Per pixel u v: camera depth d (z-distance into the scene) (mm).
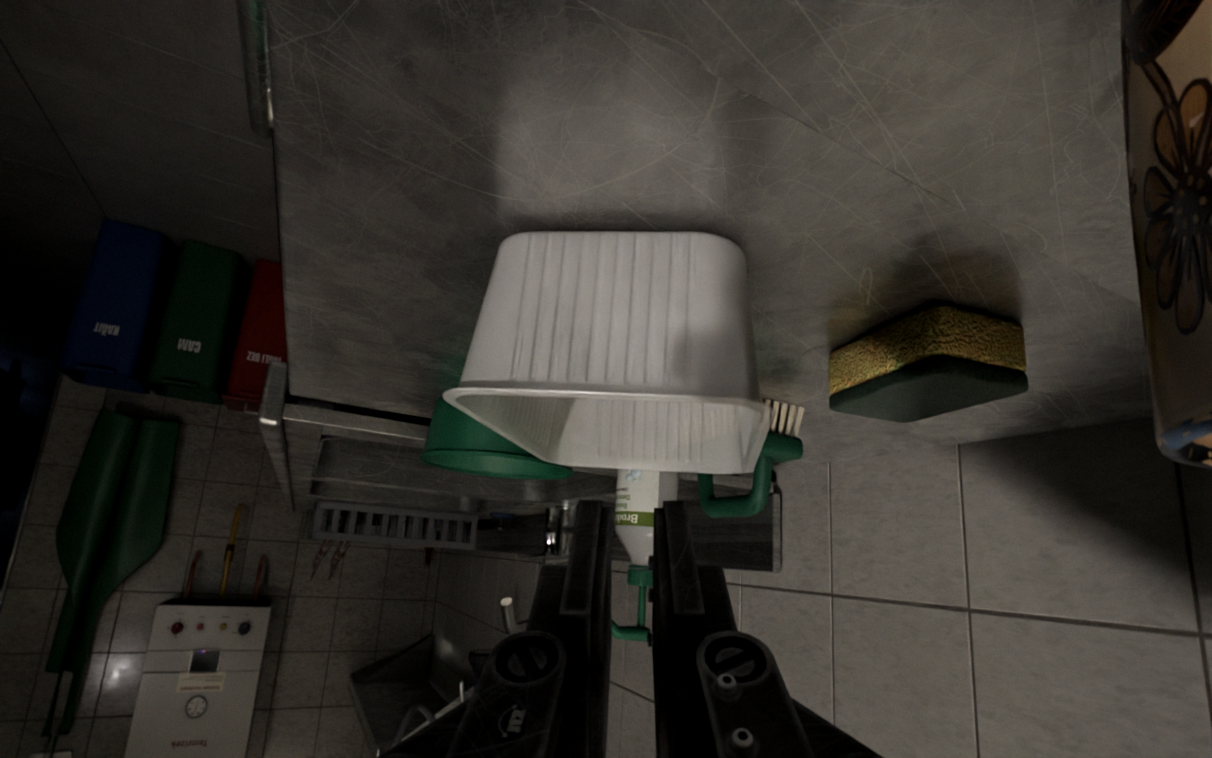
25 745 2248
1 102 1748
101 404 2516
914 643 711
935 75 143
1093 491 572
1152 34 77
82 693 2347
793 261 281
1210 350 66
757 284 306
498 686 85
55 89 1680
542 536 1770
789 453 512
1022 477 631
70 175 2093
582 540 116
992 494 656
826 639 826
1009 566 629
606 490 1122
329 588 2815
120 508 2437
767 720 80
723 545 1013
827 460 761
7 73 1632
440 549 3087
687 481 868
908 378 317
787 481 939
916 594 718
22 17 1446
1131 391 425
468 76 185
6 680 2251
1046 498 608
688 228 259
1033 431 551
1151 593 522
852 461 832
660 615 99
